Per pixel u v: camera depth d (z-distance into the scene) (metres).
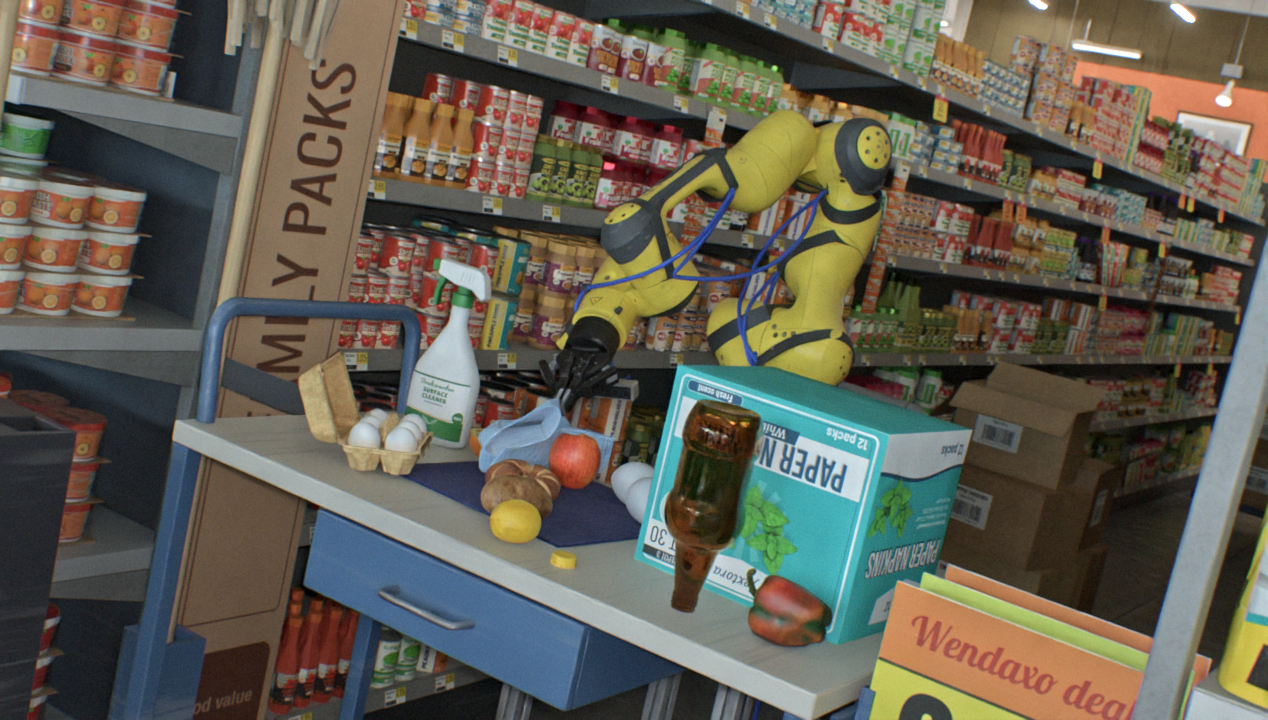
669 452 1.898
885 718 1.627
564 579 1.772
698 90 3.821
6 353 2.851
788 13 4.051
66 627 2.760
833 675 1.649
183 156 2.380
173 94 2.603
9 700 1.944
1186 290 8.580
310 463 2.026
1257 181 9.375
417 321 2.444
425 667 3.347
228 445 2.037
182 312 2.593
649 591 1.801
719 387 1.856
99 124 2.238
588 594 1.736
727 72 3.882
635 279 2.313
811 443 1.782
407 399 2.457
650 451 4.055
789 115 2.441
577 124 3.609
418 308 3.098
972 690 1.575
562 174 3.399
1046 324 6.484
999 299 6.085
